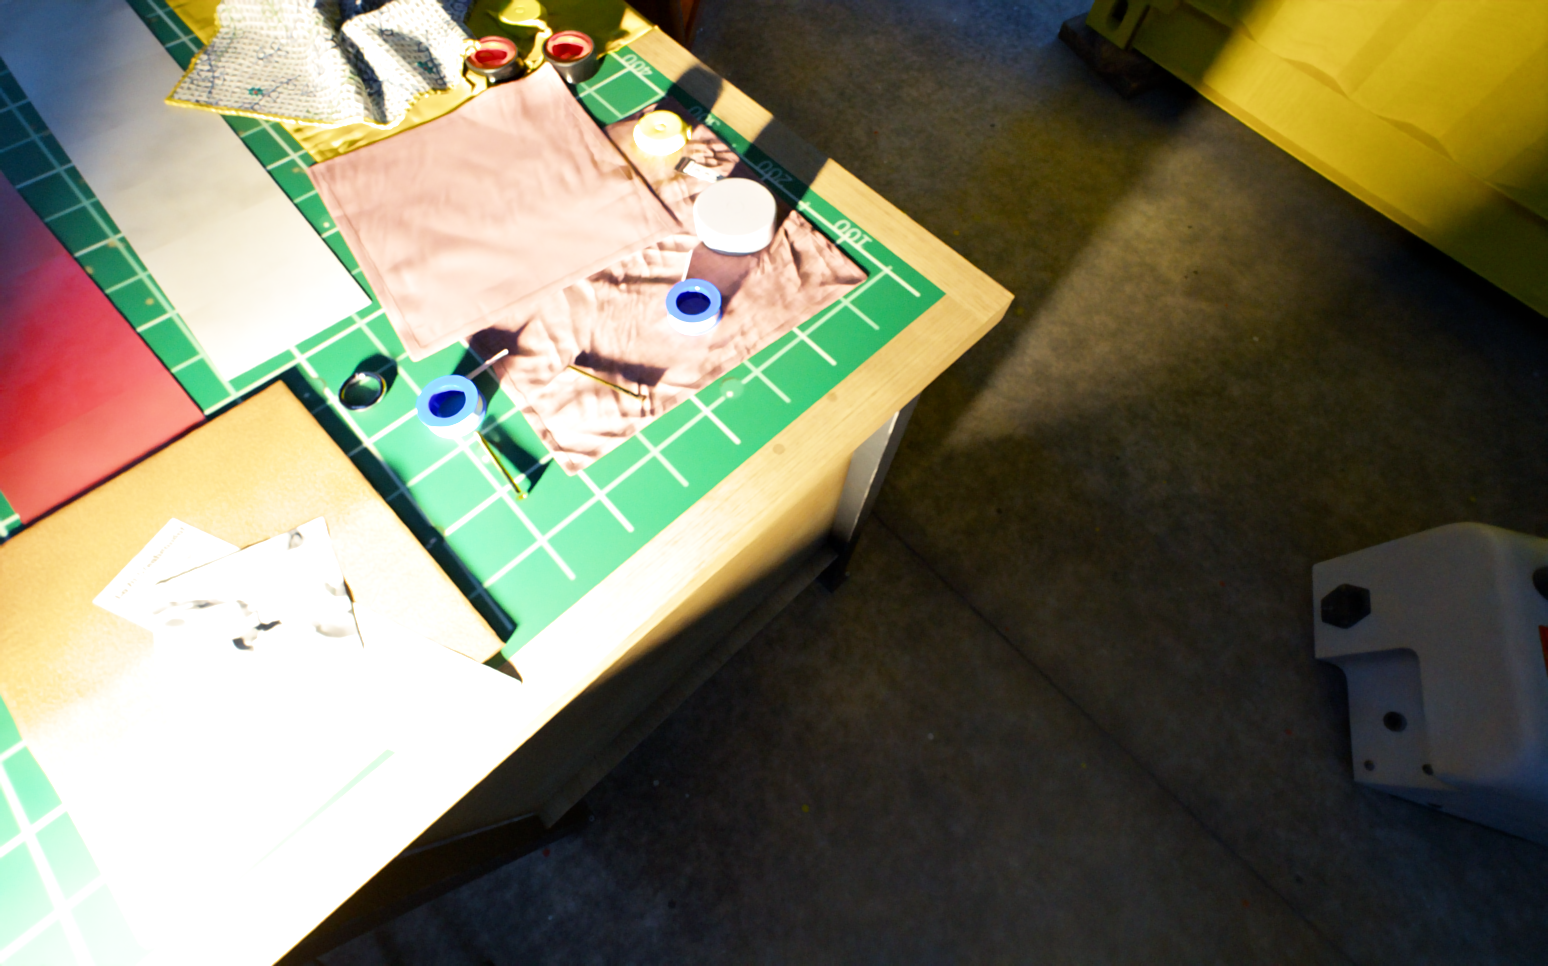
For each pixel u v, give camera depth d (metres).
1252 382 1.537
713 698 1.231
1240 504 1.409
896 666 1.259
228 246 0.505
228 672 0.374
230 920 0.332
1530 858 1.150
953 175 1.802
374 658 0.379
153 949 0.327
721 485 0.432
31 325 0.472
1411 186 1.576
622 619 0.395
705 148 0.559
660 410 0.453
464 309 0.484
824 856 1.126
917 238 0.522
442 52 0.580
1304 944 1.091
